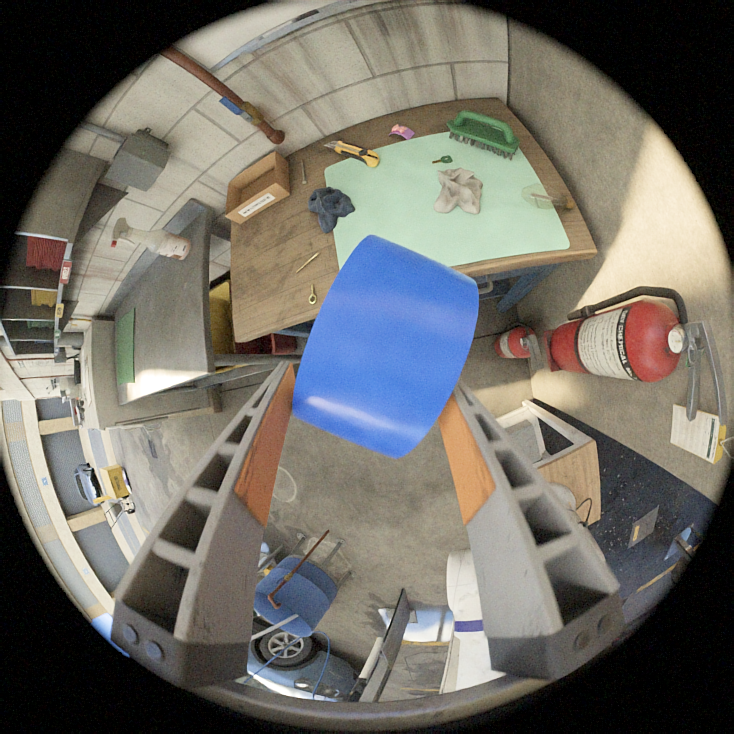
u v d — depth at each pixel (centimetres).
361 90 35.5
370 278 7.7
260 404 7.4
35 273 18.7
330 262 50.8
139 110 15.6
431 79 31.5
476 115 29.5
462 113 30.8
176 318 68.6
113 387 98.2
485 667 16.3
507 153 36.0
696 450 10.6
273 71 24.0
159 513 272.1
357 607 152.9
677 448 16.5
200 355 63.5
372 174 46.5
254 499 5.5
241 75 22.0
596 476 44.4
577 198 34.5
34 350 41.9
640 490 81.2
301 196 53.1
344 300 7.4
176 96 18.8
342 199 45.7
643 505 78.0
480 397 122.4
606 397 44.1
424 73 29.6
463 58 22.4
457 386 8.5
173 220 61.5
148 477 268.9
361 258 7.9
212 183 55.6
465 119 32.6
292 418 160.0
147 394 80.3
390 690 148.8
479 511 5.5
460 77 29.4
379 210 46.5
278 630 173.0
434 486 131.2
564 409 73.2
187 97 21.0
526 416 101.4
